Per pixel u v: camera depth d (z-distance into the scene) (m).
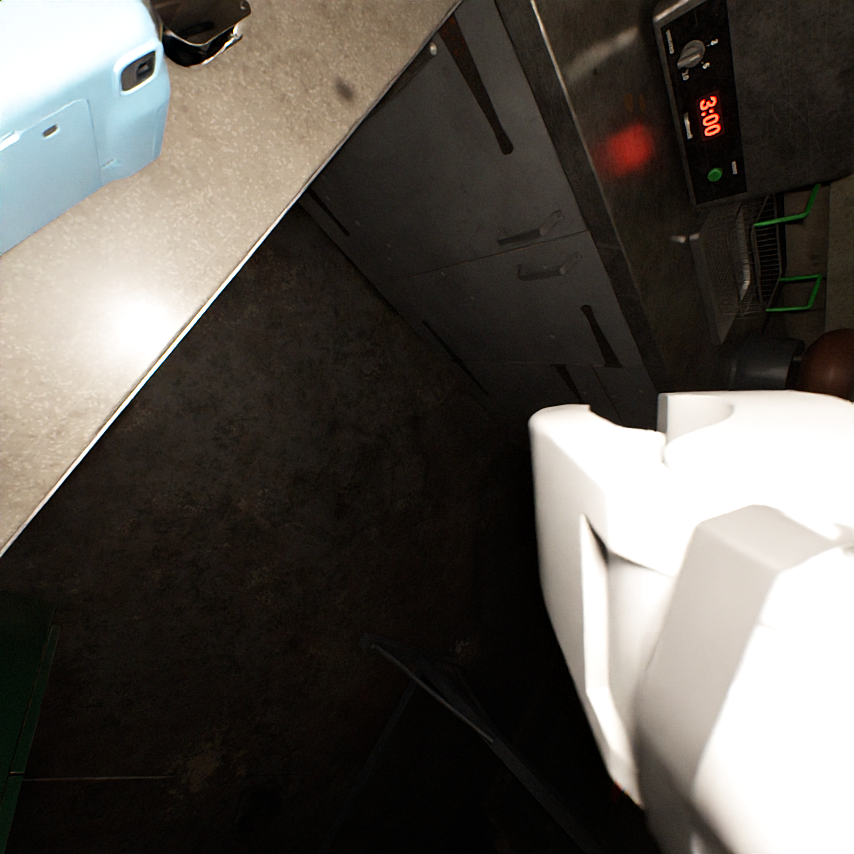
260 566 1.198
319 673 1.409
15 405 0.217
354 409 1.297
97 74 0.133
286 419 1.163
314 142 0.286
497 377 1.252
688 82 0.525
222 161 0.254
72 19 0.121
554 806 1.108
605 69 0.472
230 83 0.249
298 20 0.266
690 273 0.730
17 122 0.124
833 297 1.054
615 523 0.073
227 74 0.247
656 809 0.078
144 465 0.966
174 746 1.139
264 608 1.232
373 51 0.300
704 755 0.057
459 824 2.196
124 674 1.024
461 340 1.163
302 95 0.276
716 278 0.773
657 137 0.572
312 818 1.517
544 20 0.399
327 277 1.159
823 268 1.042
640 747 0.073
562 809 1.094
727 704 0.056
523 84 0.485
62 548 0.898
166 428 0.980
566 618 0.119
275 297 1.080
